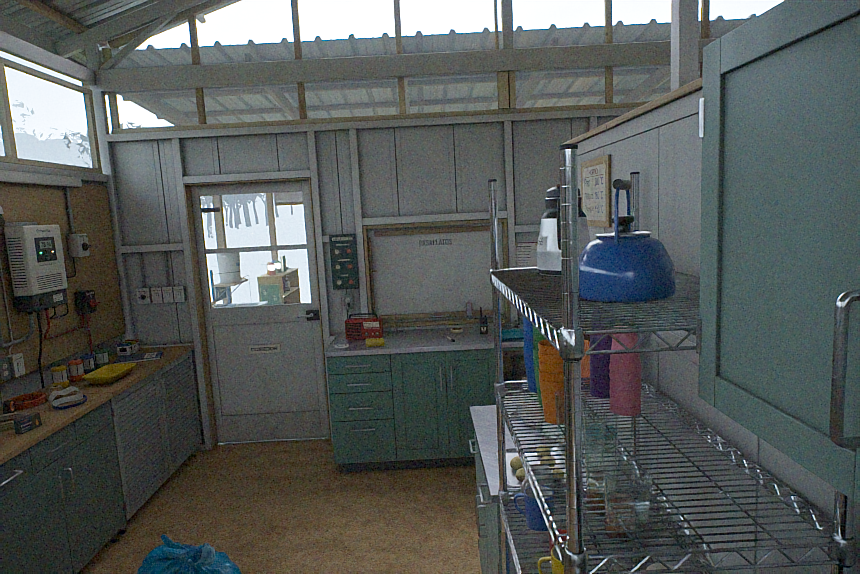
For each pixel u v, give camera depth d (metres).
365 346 3.914
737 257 0.693
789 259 0.595
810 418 0.575
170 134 4.197
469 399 3.888
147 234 4.345
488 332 4.153
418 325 4.403
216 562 2.295
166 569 2.247
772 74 0.607
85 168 3.968
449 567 2.885
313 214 4.289
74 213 3.774
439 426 3.904
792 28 0.562
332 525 3.333
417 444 3.928
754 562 1.186
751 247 0.663
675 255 1.488
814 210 0.553
